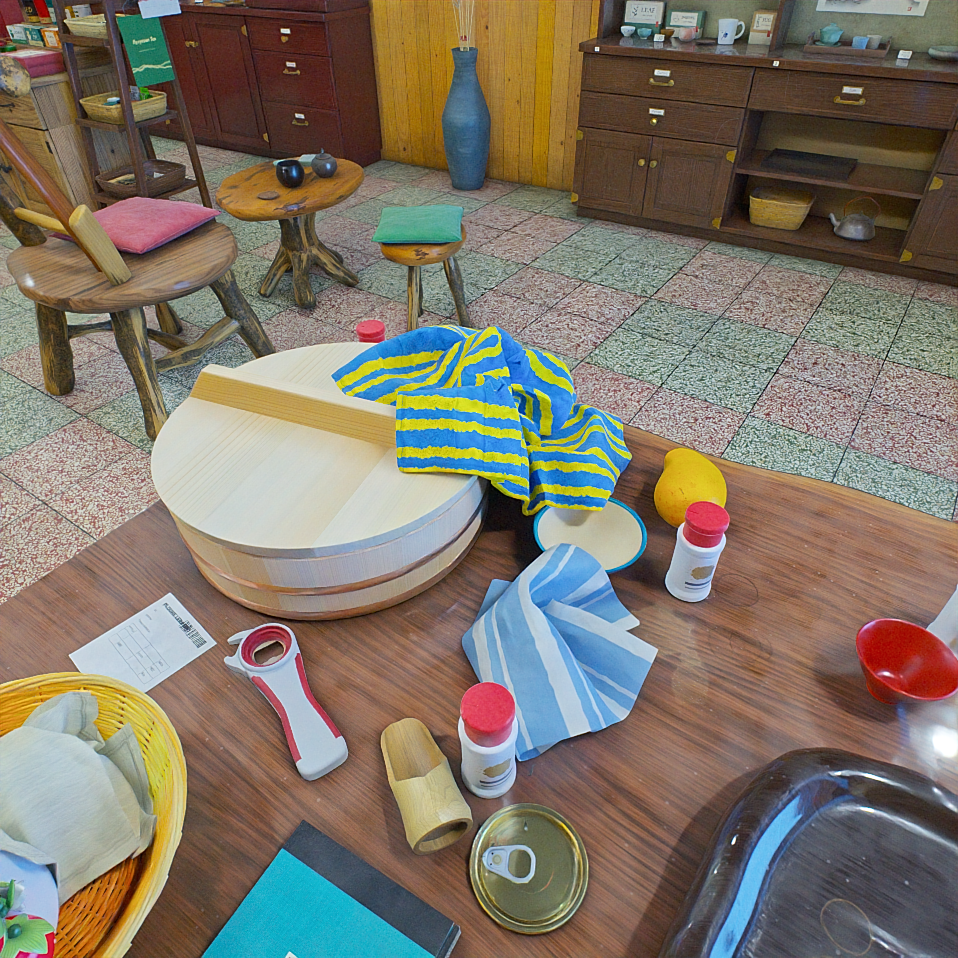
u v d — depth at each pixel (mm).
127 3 2640
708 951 380
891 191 2727
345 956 417
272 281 2811
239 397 686
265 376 674
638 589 651
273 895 443
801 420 2129
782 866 423
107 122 2862
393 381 685
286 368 758
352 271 3023
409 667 588
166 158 4396
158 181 3029
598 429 727
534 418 732
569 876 459
